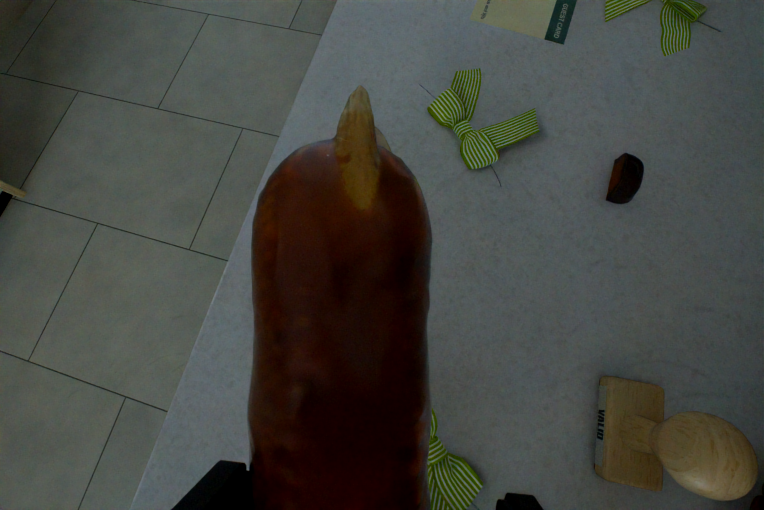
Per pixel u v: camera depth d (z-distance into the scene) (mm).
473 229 242
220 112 1168
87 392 940
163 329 980
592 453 203
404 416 70
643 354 217
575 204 245
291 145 265
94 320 993
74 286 1023
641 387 197
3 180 1129
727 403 207
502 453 205
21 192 1097
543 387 214
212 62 1227
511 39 285
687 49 277
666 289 227
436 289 232
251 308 233
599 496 197
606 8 287
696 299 224
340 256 70
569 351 219
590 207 244
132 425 914
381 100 273
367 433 66
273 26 1261
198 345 227
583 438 205
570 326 223
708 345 217
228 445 211
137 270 1029
